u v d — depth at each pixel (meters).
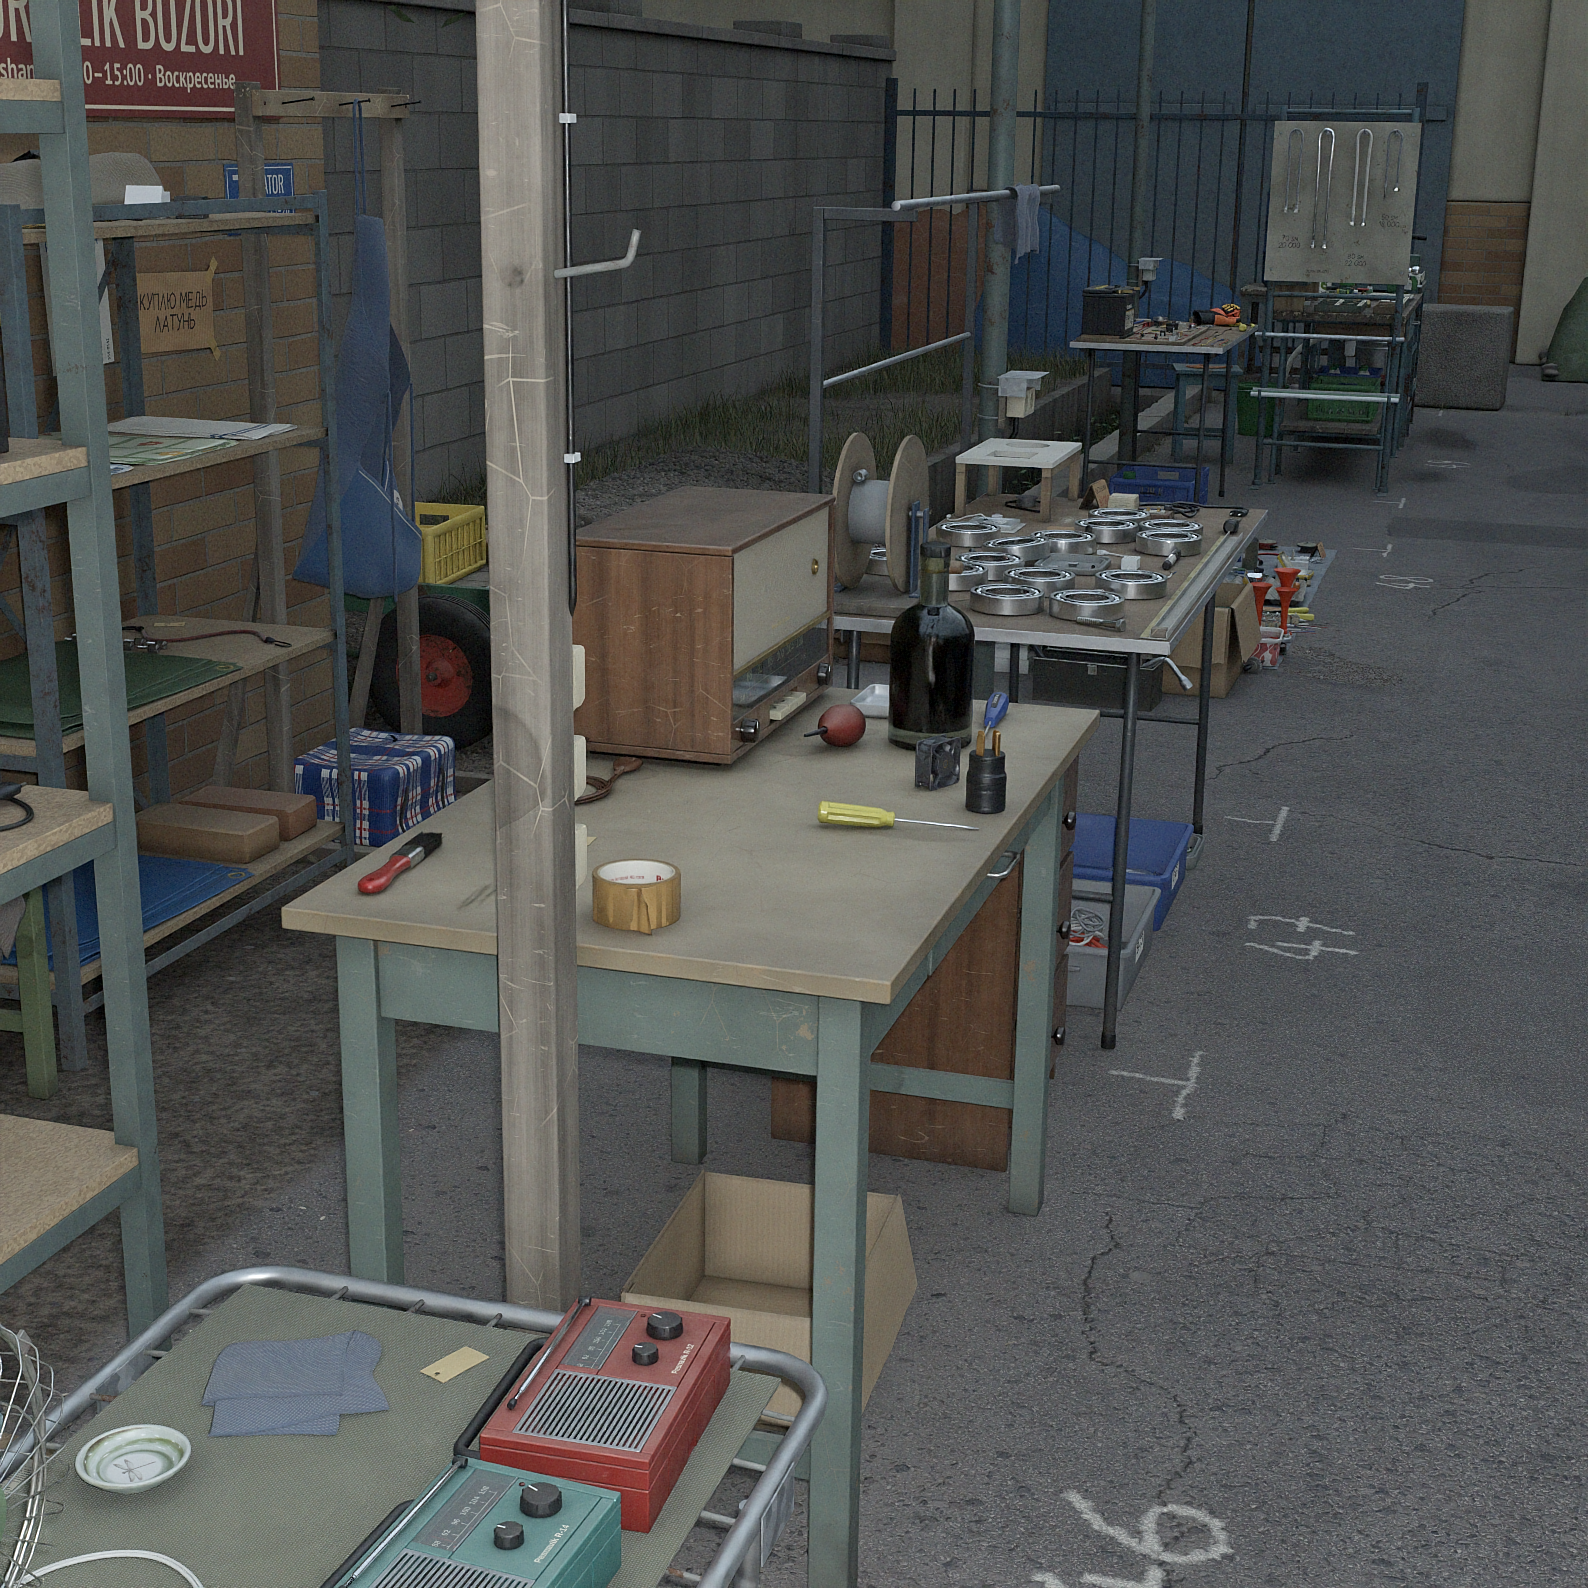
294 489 5.375
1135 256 10.109
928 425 11.013
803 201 12.685
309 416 5.408
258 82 4.586
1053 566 4.351
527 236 2.026
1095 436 13.714
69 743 3.792
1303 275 10.187
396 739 5.376
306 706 5.530
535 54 1.980
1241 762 5.918
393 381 5.110
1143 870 4.972
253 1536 1.912
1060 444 5.137
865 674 6.797
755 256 11.990
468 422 8.890
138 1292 2.354
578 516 7.575
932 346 4.719
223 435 4.346
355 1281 2.337
